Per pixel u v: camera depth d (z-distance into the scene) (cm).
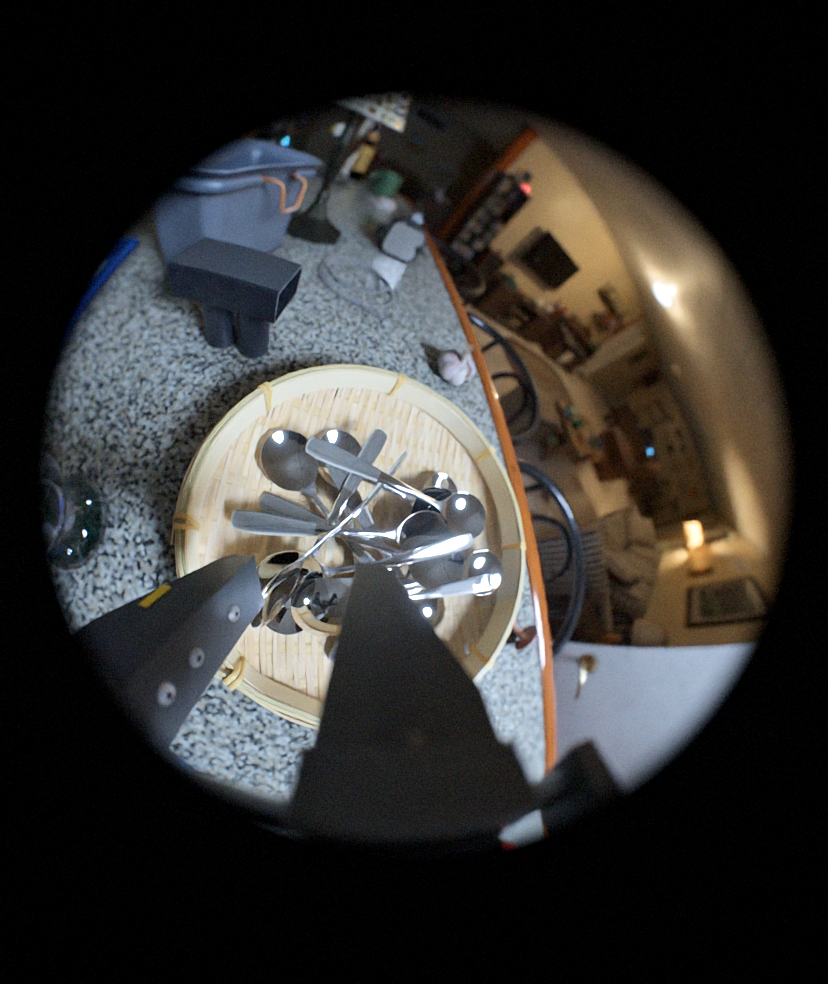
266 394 15.2
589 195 147.2
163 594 5.2
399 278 38.2
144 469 12.4
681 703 28.2
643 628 91.8
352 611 6.5
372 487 22.8
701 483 479.6
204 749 8.0
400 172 257.4
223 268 11.1
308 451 16.8
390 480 19.3
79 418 9.2
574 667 60.4
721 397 157.1
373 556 20.8
